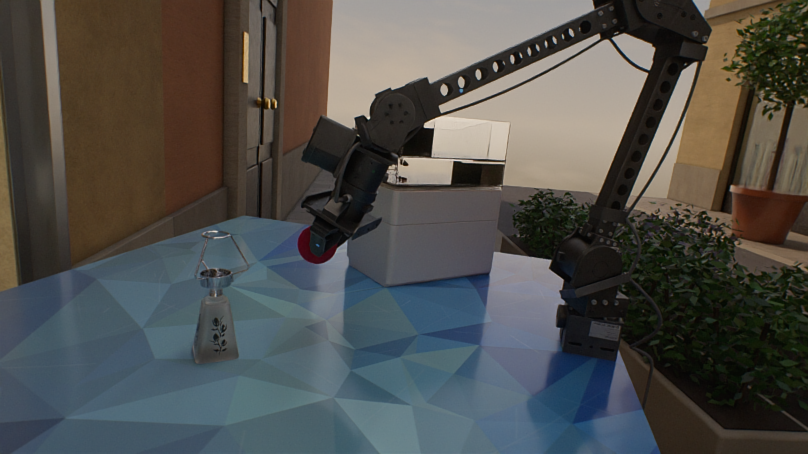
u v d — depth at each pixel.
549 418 0.636
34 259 1.145
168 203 1.957
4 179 1.056
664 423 1.668
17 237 1.091
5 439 0.510
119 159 1.537
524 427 0.612
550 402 0.673
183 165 2.092
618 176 0.775
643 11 0.691
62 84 1.223
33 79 1.055
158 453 0.510
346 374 0.696
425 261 1.090
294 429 0.568
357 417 0.601
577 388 0.716
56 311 0.805
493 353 0.801
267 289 0.985
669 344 1.760
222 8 2.482
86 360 0.670
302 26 5.407
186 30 2.019
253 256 1.185
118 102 1.506
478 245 1.166
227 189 2.698
